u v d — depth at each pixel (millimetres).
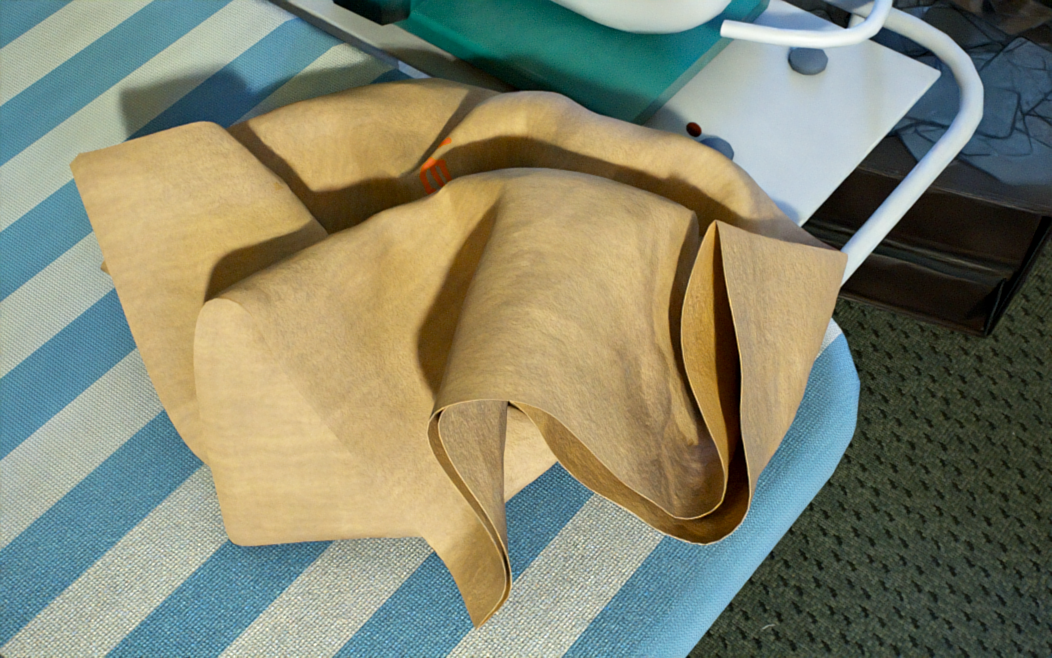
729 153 492
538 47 509
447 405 314
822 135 501
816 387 415
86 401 415
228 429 363
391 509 368
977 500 1345
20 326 432
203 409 363
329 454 365
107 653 368
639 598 376
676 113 509
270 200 396
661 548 384
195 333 356
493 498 343
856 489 1354
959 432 1391
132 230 384
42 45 506
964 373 1432
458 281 382
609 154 407
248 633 371
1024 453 1375
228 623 373
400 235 383
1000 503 1343
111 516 392
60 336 429
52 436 408
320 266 366
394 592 377
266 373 361
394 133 430
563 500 393
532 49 508
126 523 391
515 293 334
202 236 390
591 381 336
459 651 367
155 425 410
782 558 1312
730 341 390
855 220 1398
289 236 394
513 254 344
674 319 383
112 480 399
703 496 365
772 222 436
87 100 489
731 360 390
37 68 499
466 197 380
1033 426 1394
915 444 1383
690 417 391
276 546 386
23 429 409
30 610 376
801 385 395
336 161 435
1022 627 1268
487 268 344
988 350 1448
